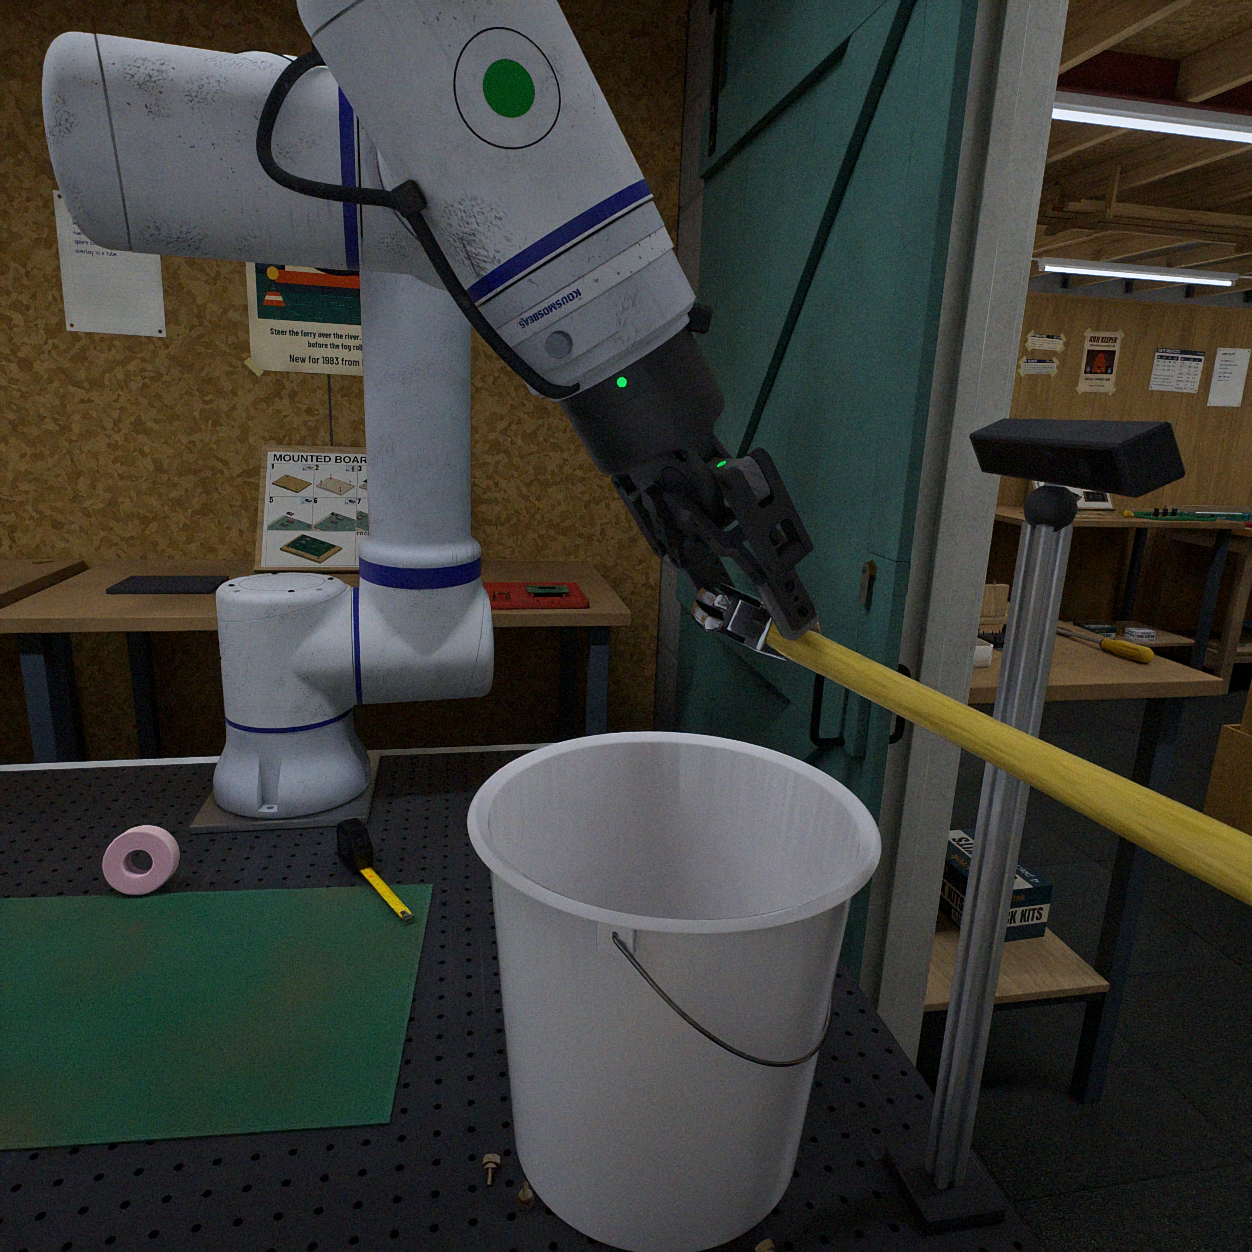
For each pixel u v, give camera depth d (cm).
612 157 35.7
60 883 91.6
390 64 32.9
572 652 226.8
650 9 199.6
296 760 105.6
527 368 38.3
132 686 206.7
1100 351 425.6
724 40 161.7
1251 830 251.9
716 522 42.8
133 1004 73.6
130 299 193.0
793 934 47.9
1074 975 159.4
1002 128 95.0
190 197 41.7
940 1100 57.6
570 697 229.8
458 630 108.5
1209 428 449.1
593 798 69.4
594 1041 49.3
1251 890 28.6
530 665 233.3
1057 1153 154.3
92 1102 63.3
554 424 218.7
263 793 105.9
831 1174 60.0
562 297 36.2
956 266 99.1
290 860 97.9
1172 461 38.7
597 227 35.4
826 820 62.3
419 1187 57.8
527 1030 53.1
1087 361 425.6
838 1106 66.0
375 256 46.5
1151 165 370.4
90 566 205.3
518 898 50.3
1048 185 435.0
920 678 110.6
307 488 202.3
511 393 214.7
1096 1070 163.8
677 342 39.4
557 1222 55.7
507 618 167.4
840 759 115.0
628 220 36.2
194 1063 67.4
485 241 35.7
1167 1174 150.8
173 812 108.0
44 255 187.9
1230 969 209.3
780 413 135.3
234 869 95.6
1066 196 422.2
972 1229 56.3
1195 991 200.6
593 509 226.1
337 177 42.7
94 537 203.9
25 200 184.7
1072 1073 173.5
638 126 205.3
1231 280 585.0
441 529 104.5
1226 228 421.1
